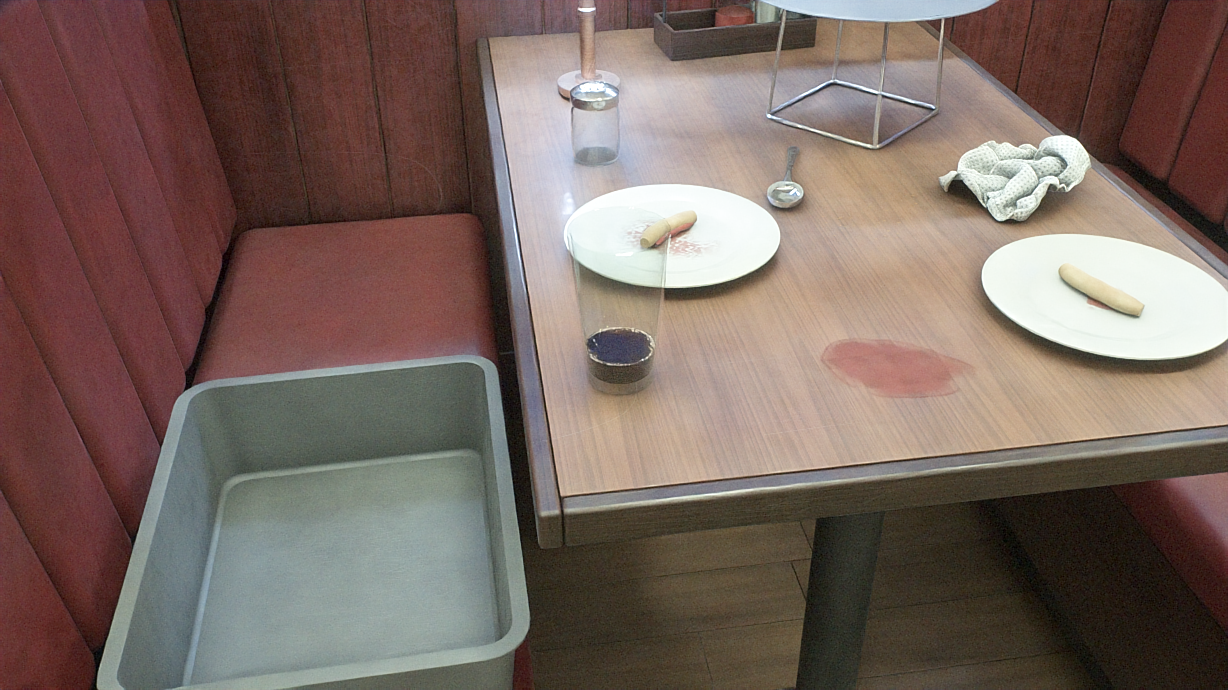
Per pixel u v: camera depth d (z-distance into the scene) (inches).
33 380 39.78
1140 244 44.40
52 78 45.94
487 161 73.97
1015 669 64.18
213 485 49.81
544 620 67.74
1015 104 59.09
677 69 64.13
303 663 42.49
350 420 51.29
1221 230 73.67
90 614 41.51
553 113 58.73
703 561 71.78
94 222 47.88
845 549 48.77
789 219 48.20
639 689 63.32
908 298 42.57
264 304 65.01
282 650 43.04
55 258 43.33
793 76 62.94
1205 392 37.26
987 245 46.02
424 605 44.90
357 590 45.63
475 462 52.42
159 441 52.48
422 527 48.74
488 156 73.78
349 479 51.50
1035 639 66.02
